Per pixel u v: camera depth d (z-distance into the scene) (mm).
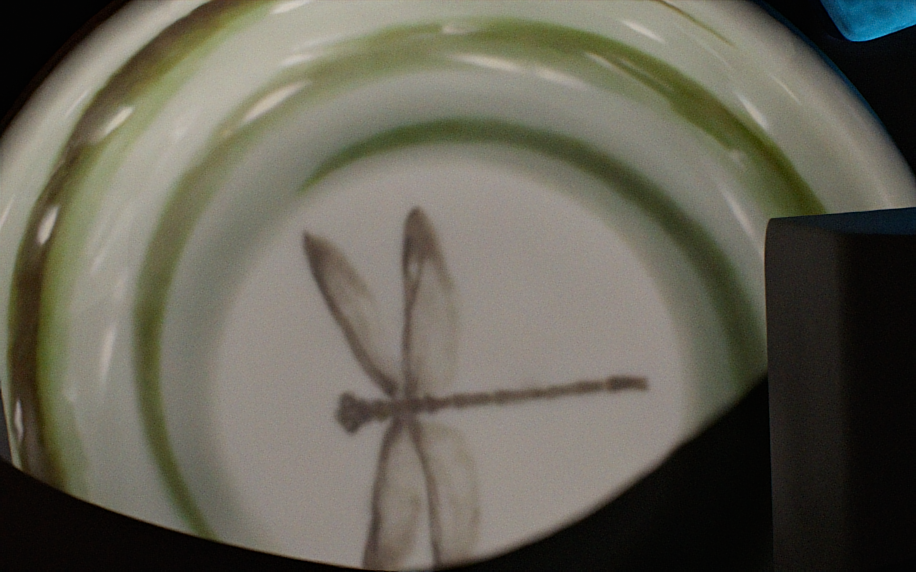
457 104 190
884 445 105
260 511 198
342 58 189
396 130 191
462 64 188
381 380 195
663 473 194
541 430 195
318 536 198
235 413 197
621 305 192
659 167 189
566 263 192
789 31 173
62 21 202
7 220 183
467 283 193
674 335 192
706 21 174
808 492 122
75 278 192
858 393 106
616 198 191
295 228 194
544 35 185
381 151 192
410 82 190
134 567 58
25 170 182
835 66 174
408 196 193
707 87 182
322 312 195
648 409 194
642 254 191
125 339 196
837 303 107
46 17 202
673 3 174
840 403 109
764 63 174
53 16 202
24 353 191
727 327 191
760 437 192
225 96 189
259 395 197
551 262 192
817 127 175
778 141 181
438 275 194
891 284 101
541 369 194
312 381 196
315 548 198
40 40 203
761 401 191
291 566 57
